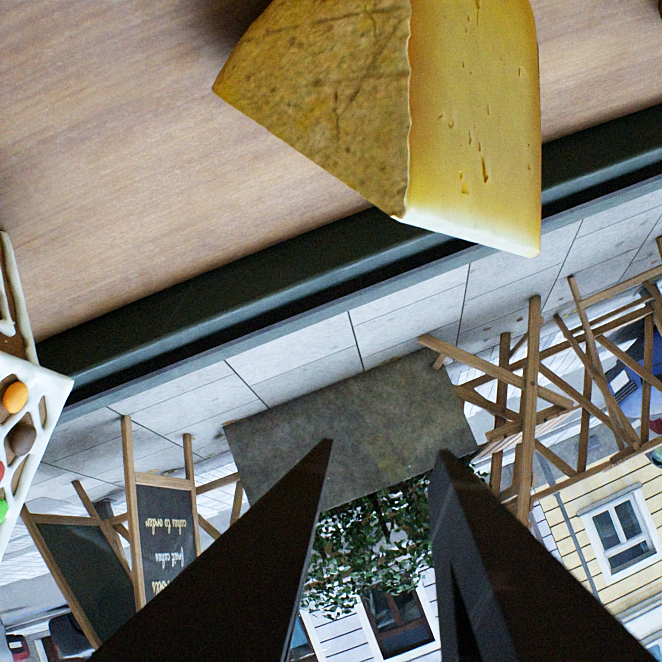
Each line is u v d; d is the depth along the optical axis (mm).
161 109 273
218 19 240
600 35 322
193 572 84
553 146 411
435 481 119
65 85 241
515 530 98
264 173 341
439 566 112
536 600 85
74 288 372
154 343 408
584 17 305
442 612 108
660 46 346
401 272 423
